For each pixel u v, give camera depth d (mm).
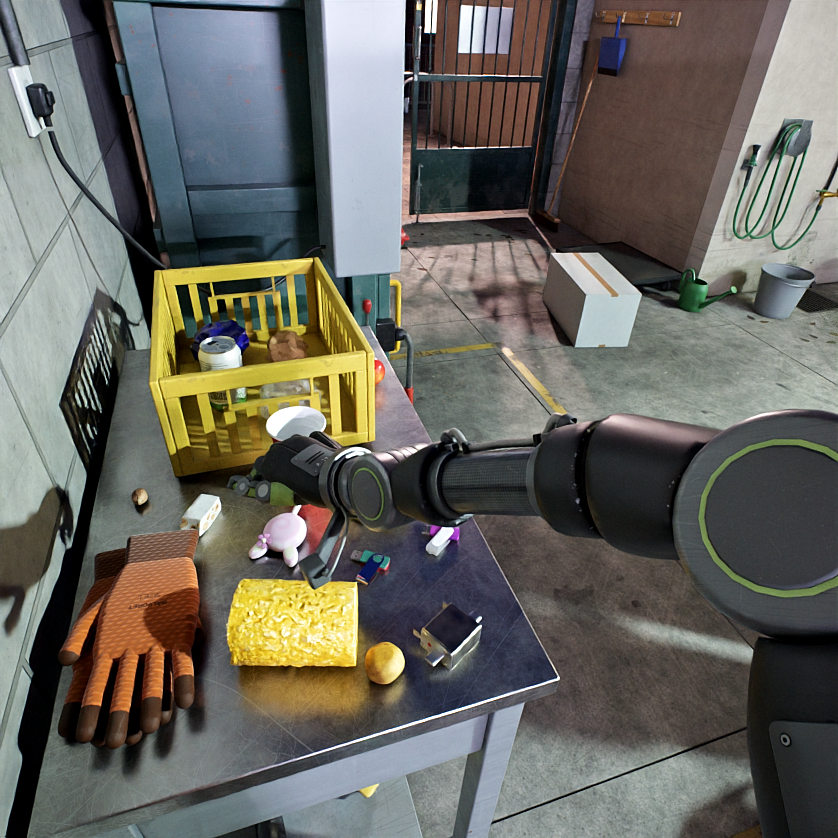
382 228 1281
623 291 2940
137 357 1107
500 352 2984
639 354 3024
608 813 1258
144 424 933
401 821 1067
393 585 689
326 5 1022
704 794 1297
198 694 571
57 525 696
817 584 200
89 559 703
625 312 2970
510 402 2598
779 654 204
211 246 1494
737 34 3089
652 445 276
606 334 3034
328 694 576
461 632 607
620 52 3872
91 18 1438
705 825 1246
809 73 3037
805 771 187
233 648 554
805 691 194
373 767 644
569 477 308
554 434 333
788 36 2885
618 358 2979
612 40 3905
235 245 1511
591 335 3028
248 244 1519
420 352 2949
